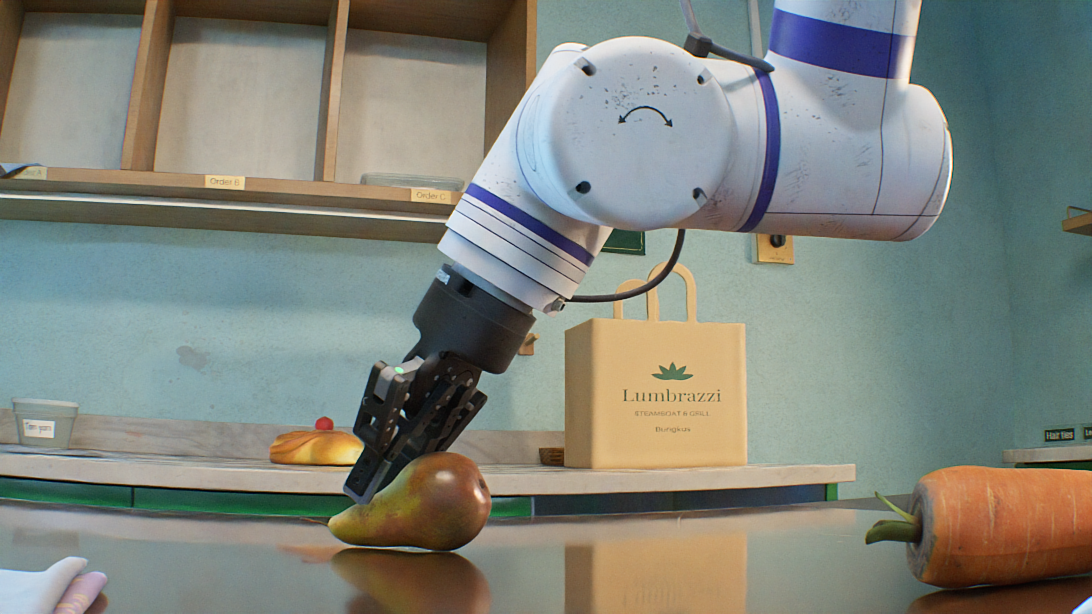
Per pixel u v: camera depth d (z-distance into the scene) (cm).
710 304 179.0
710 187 45.7
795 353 184.0
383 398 57.5
